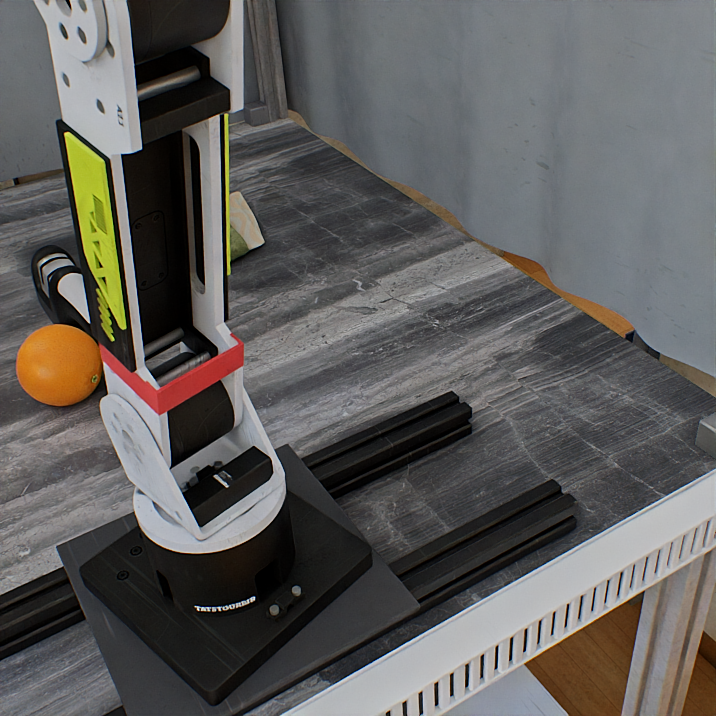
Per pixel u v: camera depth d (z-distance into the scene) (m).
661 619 0.891
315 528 0.618
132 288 0.437
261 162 1.223
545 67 0.848
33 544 0.693
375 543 0.671
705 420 0.716
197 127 0.419
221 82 0.388
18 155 1.218
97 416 0.812
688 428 0.749
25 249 1.069
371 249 1.018
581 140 0.824
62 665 0.605
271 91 1.306
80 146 0.386
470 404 0.791
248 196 1.144
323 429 0.777
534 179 0.921
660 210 0.774
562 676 1.528
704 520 0.673
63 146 0.402
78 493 0.735
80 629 0.627
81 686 0.592
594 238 0.867
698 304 0.778
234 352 0.500
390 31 1.038
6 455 0.778
